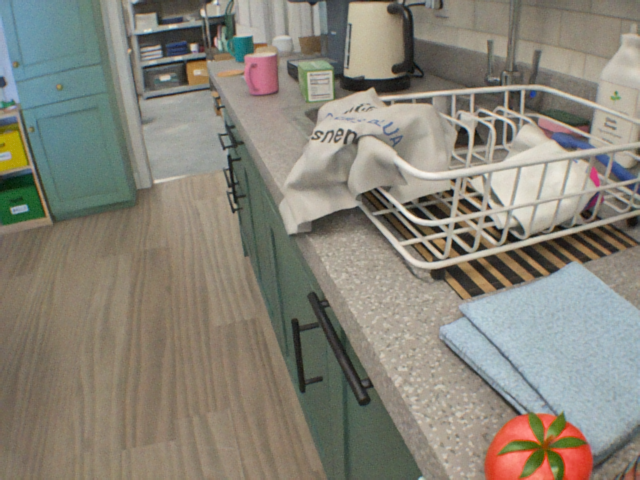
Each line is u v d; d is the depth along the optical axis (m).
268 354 1.587
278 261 1.089
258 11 2.944
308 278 0.729
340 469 0.801
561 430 0.205
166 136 4.019
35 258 2.238
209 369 1.530
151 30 5.173
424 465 0.271
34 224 2.552
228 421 1.334
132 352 1.609
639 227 0.459
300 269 0.782
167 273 2.065
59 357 1.581
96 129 2.415
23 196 2.447
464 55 1.071
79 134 2.395
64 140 2.380
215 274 2.042
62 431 1.278
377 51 1.014
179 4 5.537
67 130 2.361
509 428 0.219
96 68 2.252
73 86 2.254
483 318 0.318
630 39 0.535
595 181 0.424
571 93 0.769
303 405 1.130
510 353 0.285
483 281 0.393
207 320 1.762
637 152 0.594
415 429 0.276
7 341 1.653
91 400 1.400
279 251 1.040
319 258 0.445
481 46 1.039
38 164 2.382
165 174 3.174
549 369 0.270
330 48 1.278
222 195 2.793
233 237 2.328
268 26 2.852
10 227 2.487
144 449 1.237
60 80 2.214
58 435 1.263
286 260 0.965
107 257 2.214
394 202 0.389
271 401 1.400
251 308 1.818
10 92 2.412
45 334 1.697
